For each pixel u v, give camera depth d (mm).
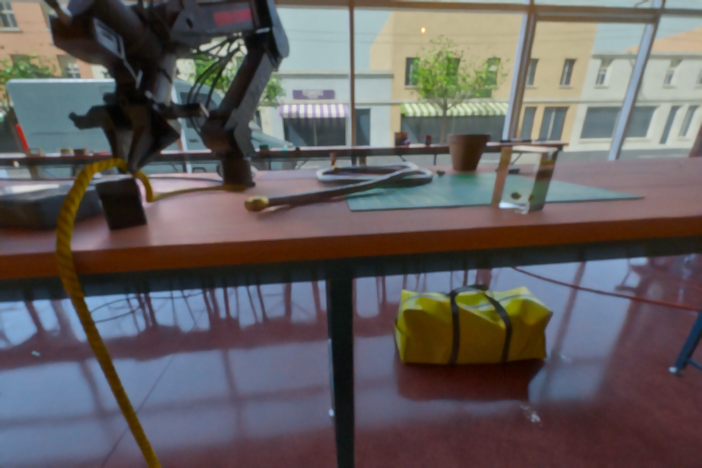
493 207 374
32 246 267
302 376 1367
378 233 284
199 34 403
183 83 5647
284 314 1851
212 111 513
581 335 1604
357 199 427
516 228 299
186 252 268
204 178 667
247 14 514
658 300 1918
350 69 2531
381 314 1830
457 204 383
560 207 367
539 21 2593
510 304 1388
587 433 1082
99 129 5755
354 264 301
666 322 1697
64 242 247
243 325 1751
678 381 1297
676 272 2291
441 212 355
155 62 361
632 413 1155
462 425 1121
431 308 1371
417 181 540
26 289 271
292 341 1604
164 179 711
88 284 276
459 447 1043
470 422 1132
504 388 1280
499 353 1350
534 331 1336
